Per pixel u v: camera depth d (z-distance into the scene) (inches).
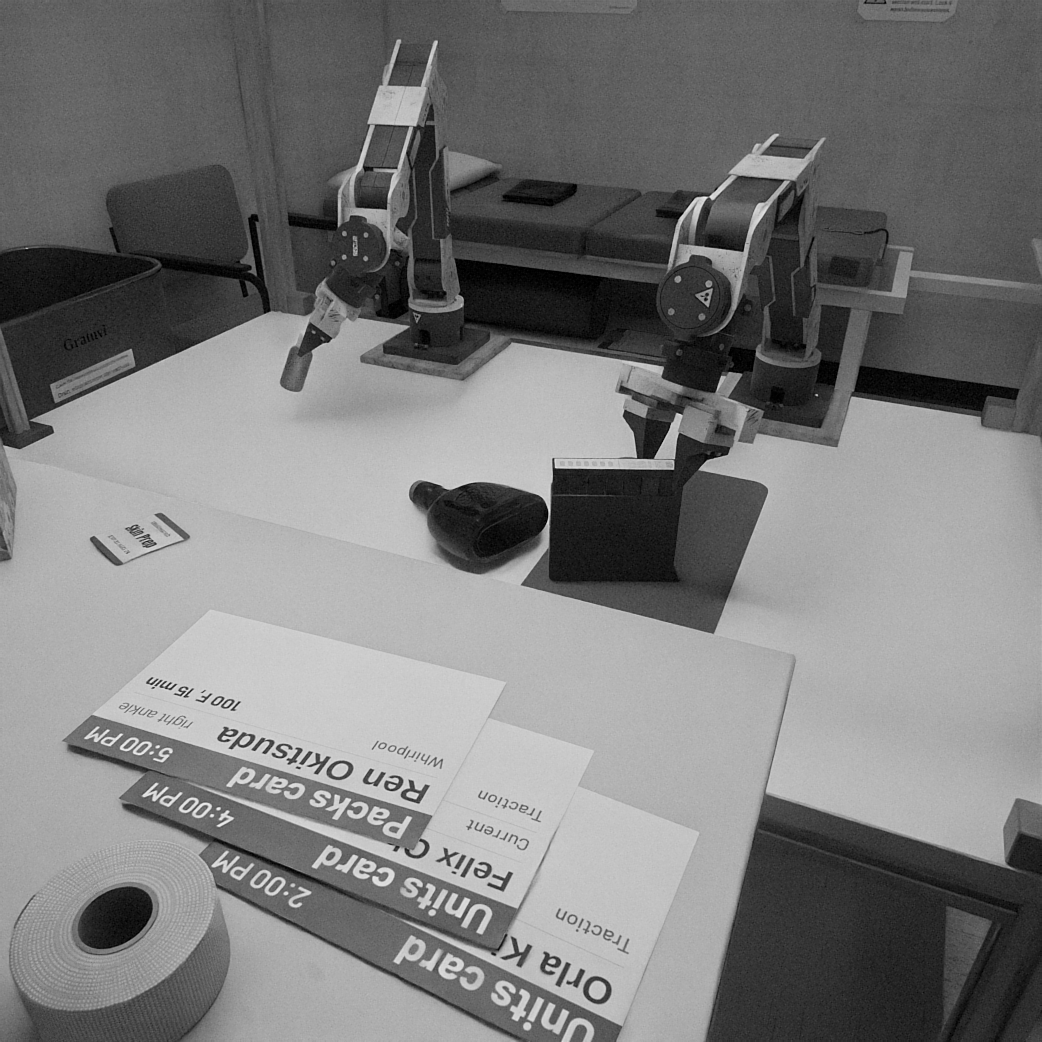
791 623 35.59
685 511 42.92
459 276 124.28
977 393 123.35
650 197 119.82
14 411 47.83
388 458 47.59
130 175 94.19
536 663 20.90
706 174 123.65
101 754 18.22
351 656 20.94
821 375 130.51
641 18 117.56
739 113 118.41
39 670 20.42
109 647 21.17
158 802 16.98
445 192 54.13
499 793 17.45
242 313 99.15
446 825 16.71
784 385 51.09
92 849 16.21
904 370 125.81
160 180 92.34
